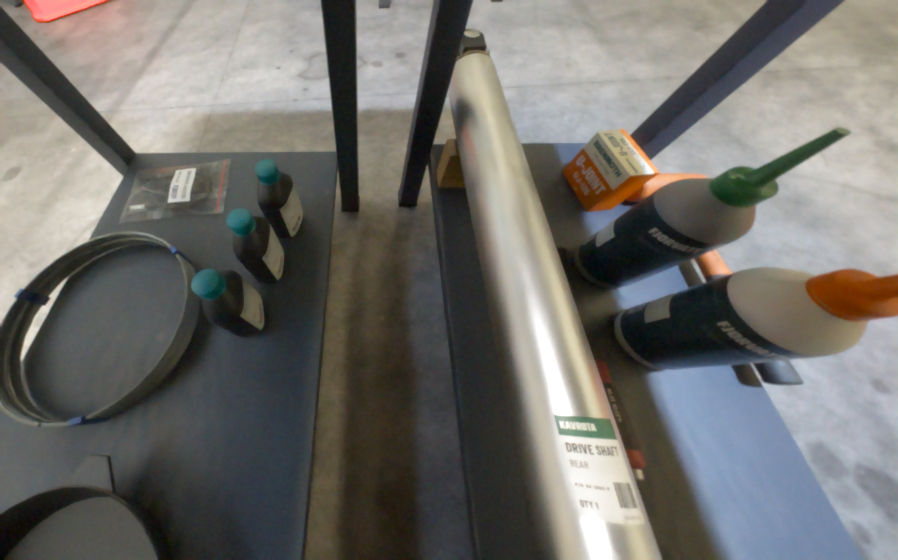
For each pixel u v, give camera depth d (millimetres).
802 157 256
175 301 505
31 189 922
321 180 614
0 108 1161
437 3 388
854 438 484
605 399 270
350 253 724
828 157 754
